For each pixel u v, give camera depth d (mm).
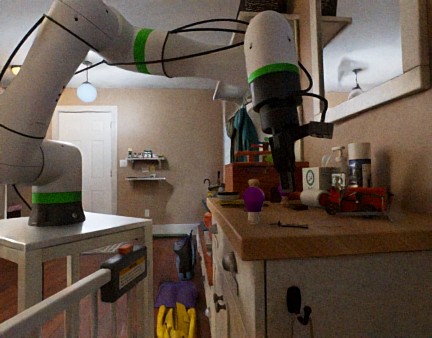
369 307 454
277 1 1368
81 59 618
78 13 558
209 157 4434
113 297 516
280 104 498
